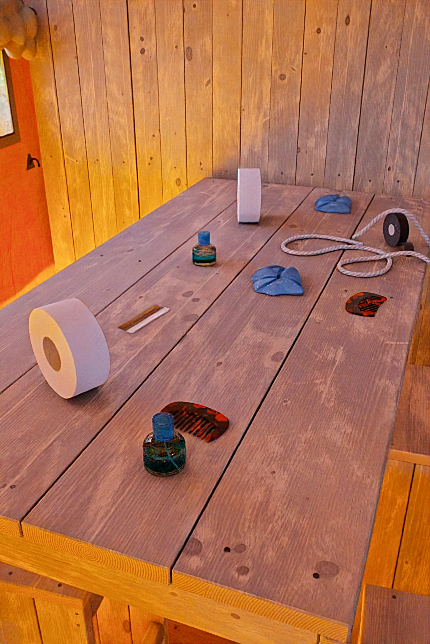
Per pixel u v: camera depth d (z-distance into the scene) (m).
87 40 2.123
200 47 2.037
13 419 0.939
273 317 1.238
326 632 0.645
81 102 2.229
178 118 2.161
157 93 2.142
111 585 0.754
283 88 2.026
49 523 0.752
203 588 0.685
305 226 1.735
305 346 1.137
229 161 2.181
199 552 0.714
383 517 1.513
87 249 2.495
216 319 1.231
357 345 1.140
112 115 2.218
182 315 1.247
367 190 2.101
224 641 1.806
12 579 1.099
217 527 0.747
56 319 0.921
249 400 0.982
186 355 1.107
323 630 0.645
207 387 1.015
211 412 0.945
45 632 1.140
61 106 2.254
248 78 2.041
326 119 2.034
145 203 2.338
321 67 1.968
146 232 1.696
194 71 2.076
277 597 0.660
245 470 0.838
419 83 1.915
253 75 2.032
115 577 0.744
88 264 1.492
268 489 0.805
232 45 2.008
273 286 1.328
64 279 1.412
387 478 1.459
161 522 0.753
